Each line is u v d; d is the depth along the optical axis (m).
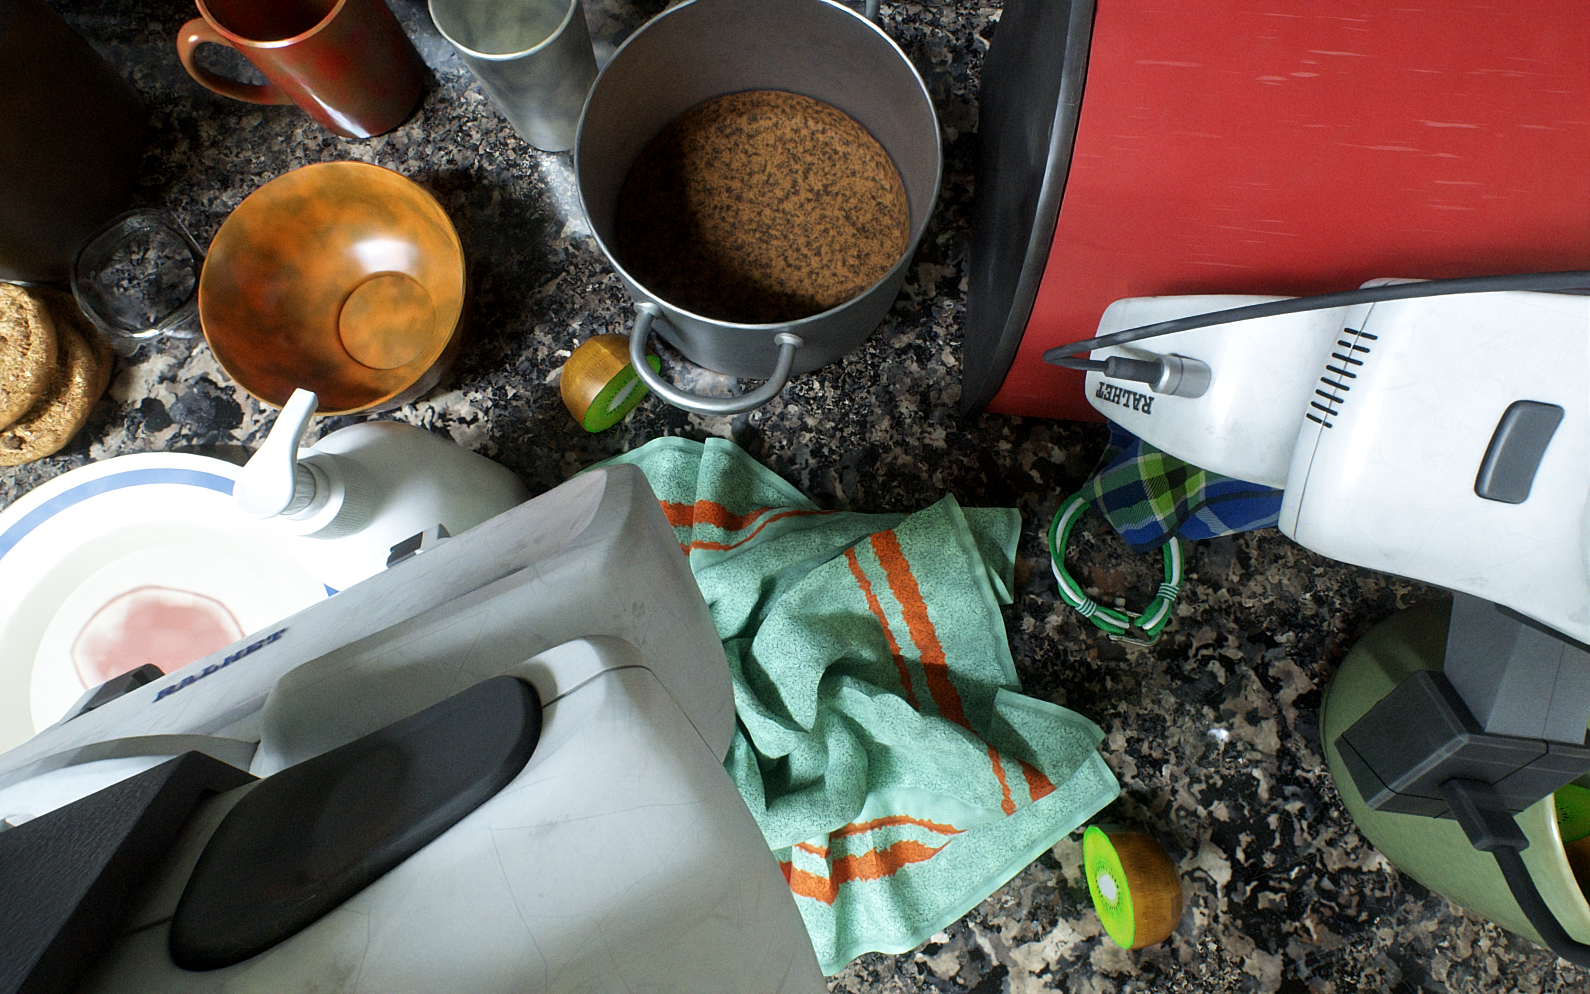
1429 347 0.166
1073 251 0.337
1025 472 0.446
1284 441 0.223
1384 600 0.436
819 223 0.460
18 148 0.393
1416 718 0.223
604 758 0.071
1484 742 0.209
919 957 0.411
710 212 0.461
